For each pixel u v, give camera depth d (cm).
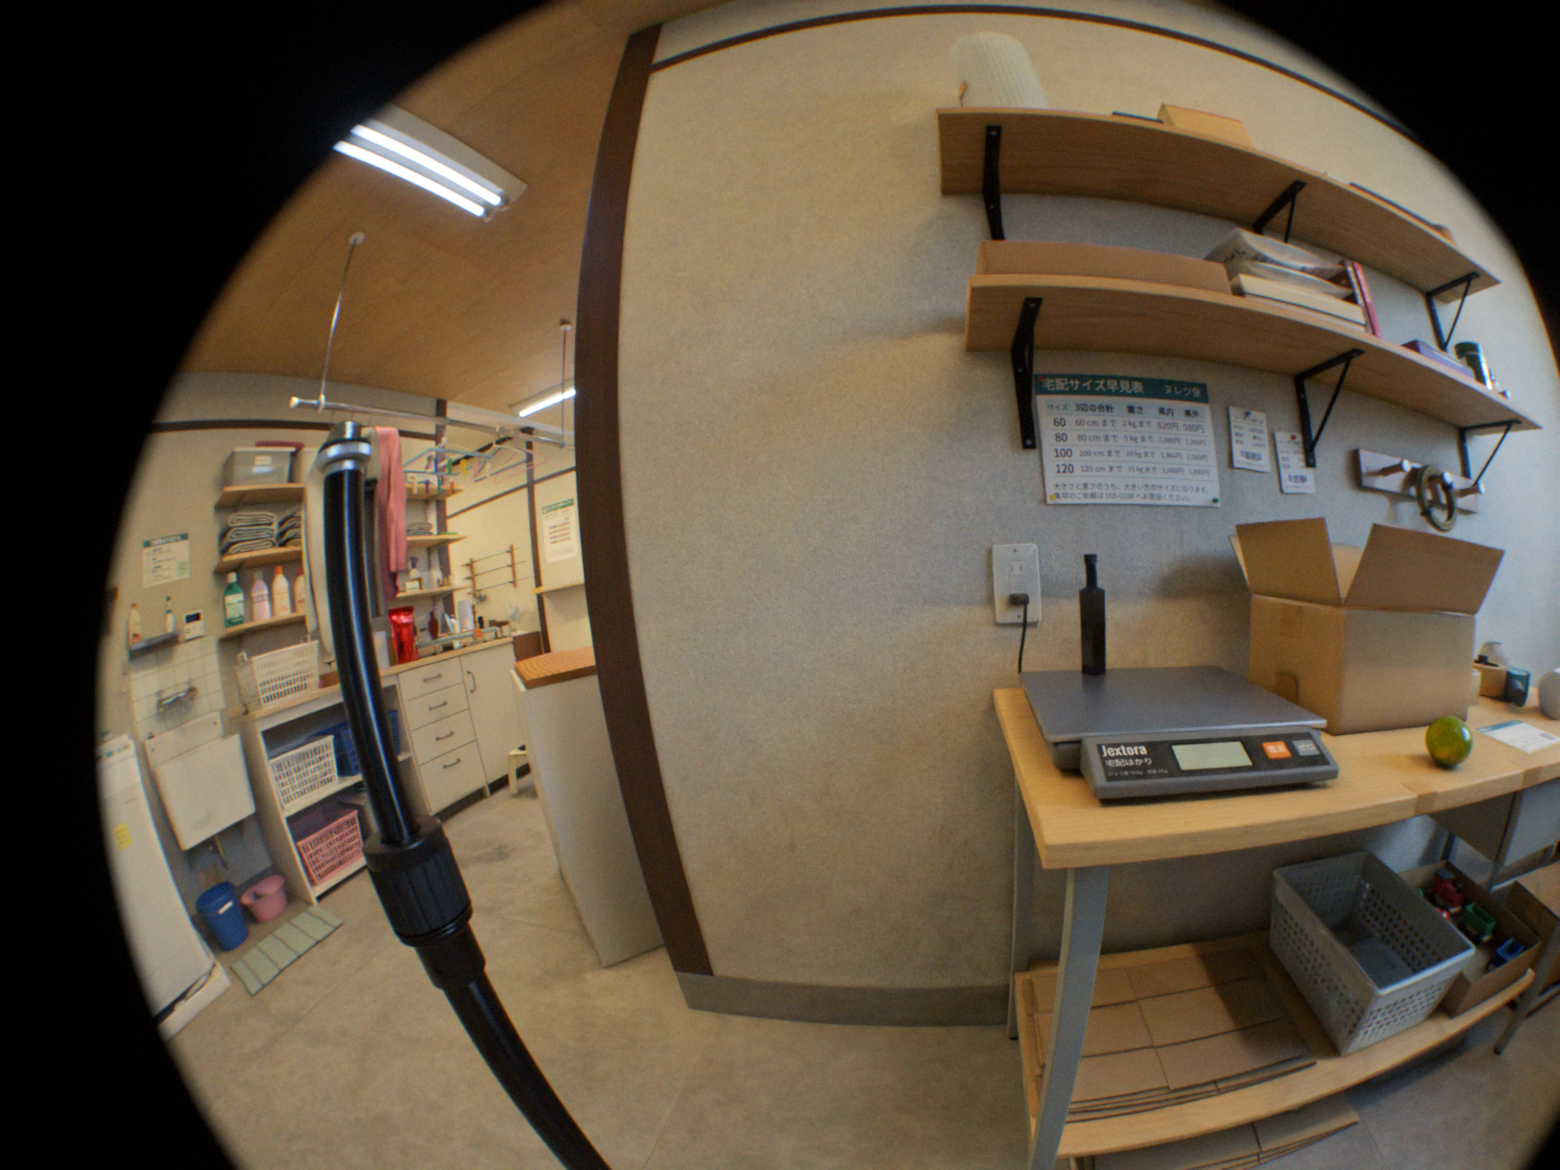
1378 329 45.5
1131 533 76.2
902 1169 70.9
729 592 86.2
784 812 95.4
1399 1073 55.9
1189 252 60.1
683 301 73.0
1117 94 48.9
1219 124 36.2
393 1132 57.8
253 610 125.1
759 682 89.6
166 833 73.2
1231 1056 59.8
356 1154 47.2
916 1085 89.6
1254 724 43.5
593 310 73.9
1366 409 61.9
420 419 138.6
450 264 121.8
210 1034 47.1
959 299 69.2
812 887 98.9
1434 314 48.6
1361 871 78.3
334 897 142.7
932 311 70.3
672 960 108.7
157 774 62.0
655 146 62.0
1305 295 44.2
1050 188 58.4
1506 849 32.8
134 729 57.9
